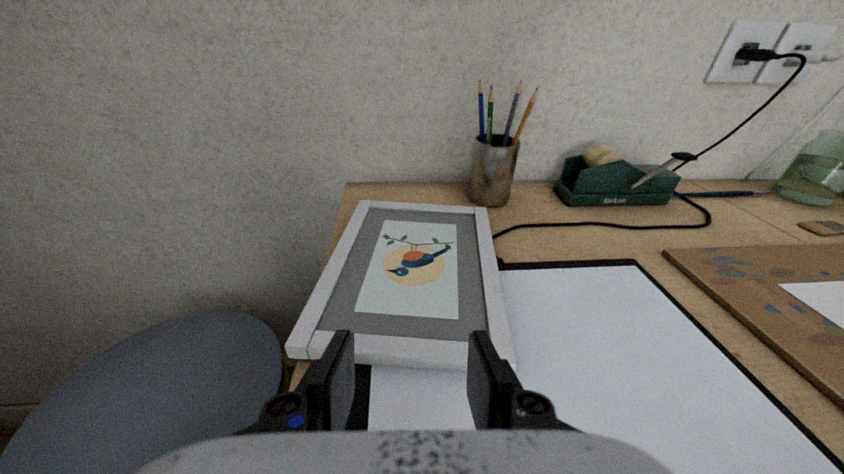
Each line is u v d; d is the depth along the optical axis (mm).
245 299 664
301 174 513
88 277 591
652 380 238
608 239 408
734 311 302
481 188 454
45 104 420
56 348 695
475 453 54
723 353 260
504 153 417
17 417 813
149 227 542
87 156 464
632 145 541
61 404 429
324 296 277
